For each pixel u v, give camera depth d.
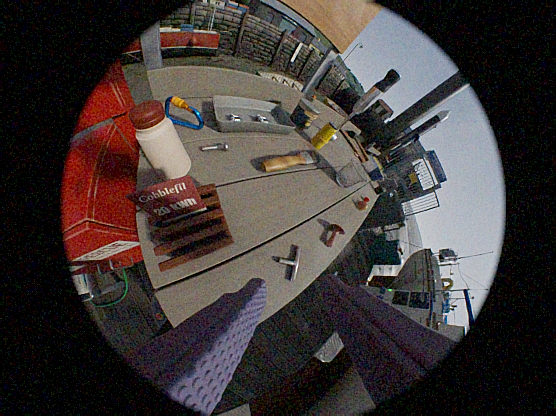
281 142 0.269
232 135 0.205
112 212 0.087
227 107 0.222
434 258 1.163
